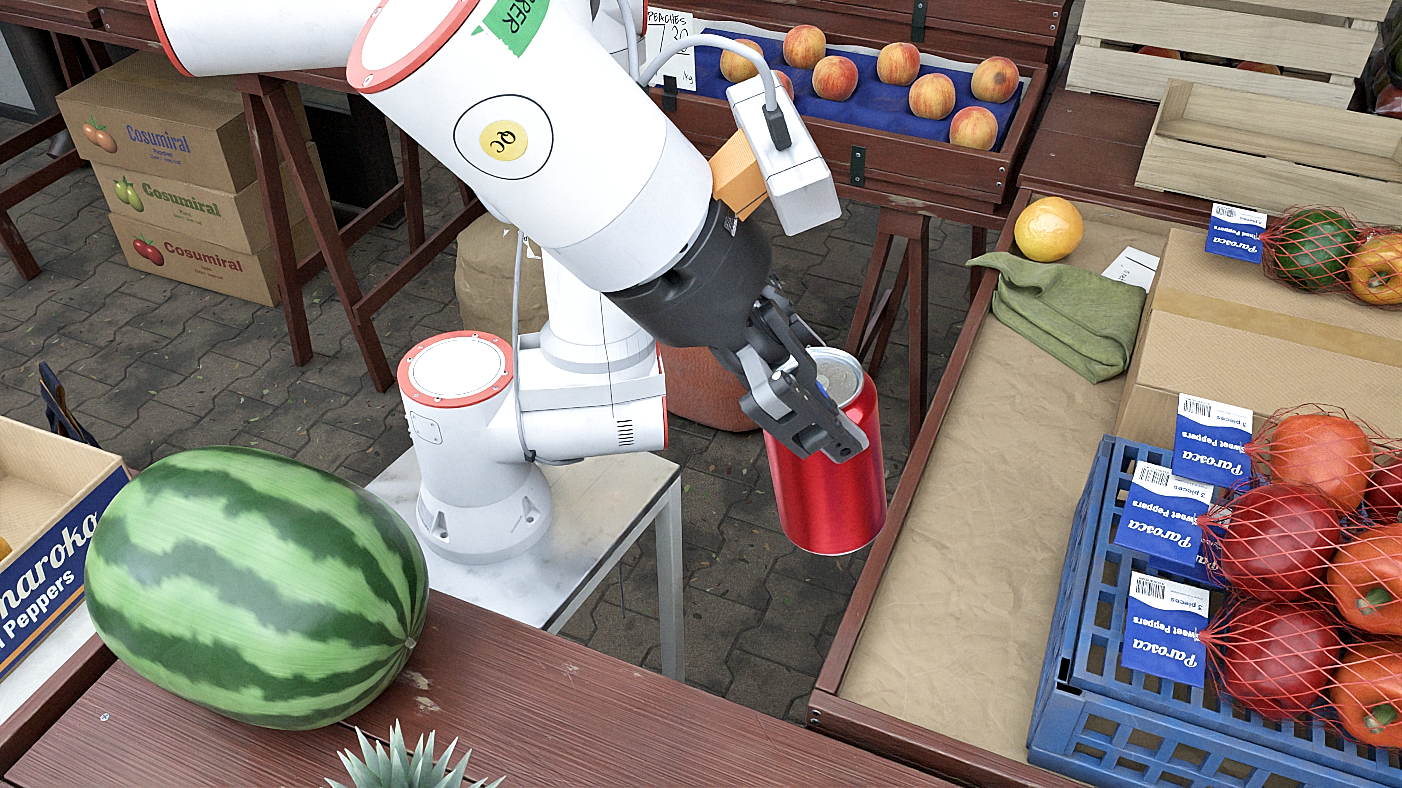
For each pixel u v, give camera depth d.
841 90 1.660
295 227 2.802
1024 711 0.896
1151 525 0.787
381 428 2.459
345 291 2.373
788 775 0.833
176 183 2.641
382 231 3.079
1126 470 1.006
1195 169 1.437
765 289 0.545
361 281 2.894
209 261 2.789
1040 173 1.517
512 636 0.933
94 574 0.789
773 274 0.606
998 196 1.552
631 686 0.895
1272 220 1.421
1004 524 1.051
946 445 1.135
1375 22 1.489
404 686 0.896
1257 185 1.414
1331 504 0.777
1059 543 1.032
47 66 3.154
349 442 2.427
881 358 2.512
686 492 2.301
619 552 1.184
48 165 2.888
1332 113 1.526
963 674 0.923
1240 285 1.142
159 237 2.811
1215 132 1.589
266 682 0.761
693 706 0.880
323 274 2.922
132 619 0.772
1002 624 0.962
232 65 0.481
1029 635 0.953
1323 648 0.727
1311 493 0.751
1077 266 1.379
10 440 1.051
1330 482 0.774
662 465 1.247
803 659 1.982
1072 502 1.072
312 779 0.834
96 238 3.068
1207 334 1.079
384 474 1.240
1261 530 0.746
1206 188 1.446
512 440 1.049
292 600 0.757
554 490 1.219
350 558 0.785
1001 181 1.532
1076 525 1.018
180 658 0.766
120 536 0.783
